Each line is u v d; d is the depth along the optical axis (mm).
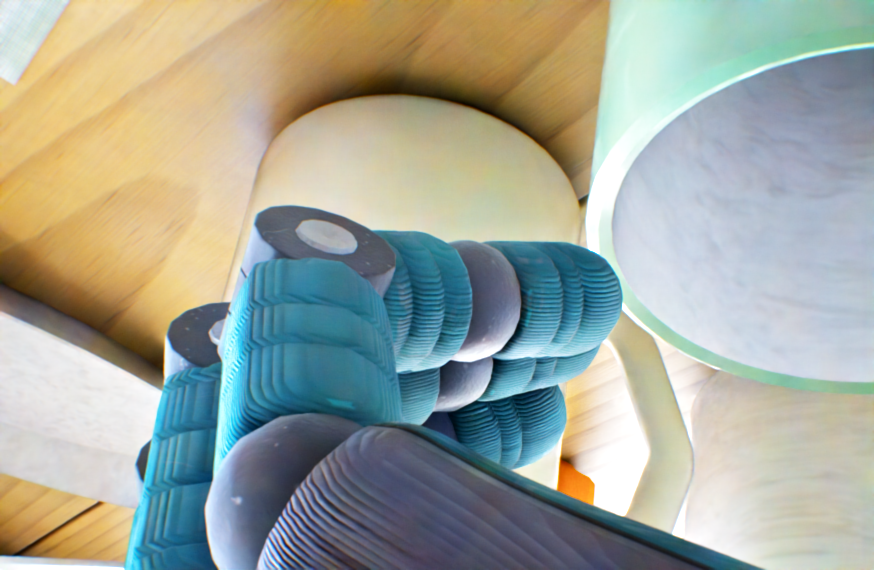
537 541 91
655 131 185
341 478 94
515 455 179
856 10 168
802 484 352
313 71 320
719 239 240
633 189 224
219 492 100
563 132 327
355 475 94
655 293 223
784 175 252
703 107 252
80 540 566
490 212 303
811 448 357
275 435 100
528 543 91
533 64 309
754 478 361
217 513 99
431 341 136
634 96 188
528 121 325
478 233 298
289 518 94
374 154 305
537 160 319
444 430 173
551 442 183
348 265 127
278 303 118
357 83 322
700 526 371
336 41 311
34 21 316
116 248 389
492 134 313
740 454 368
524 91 317
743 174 250
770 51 171
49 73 332
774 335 234
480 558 90
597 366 409
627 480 465
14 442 479
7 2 312
